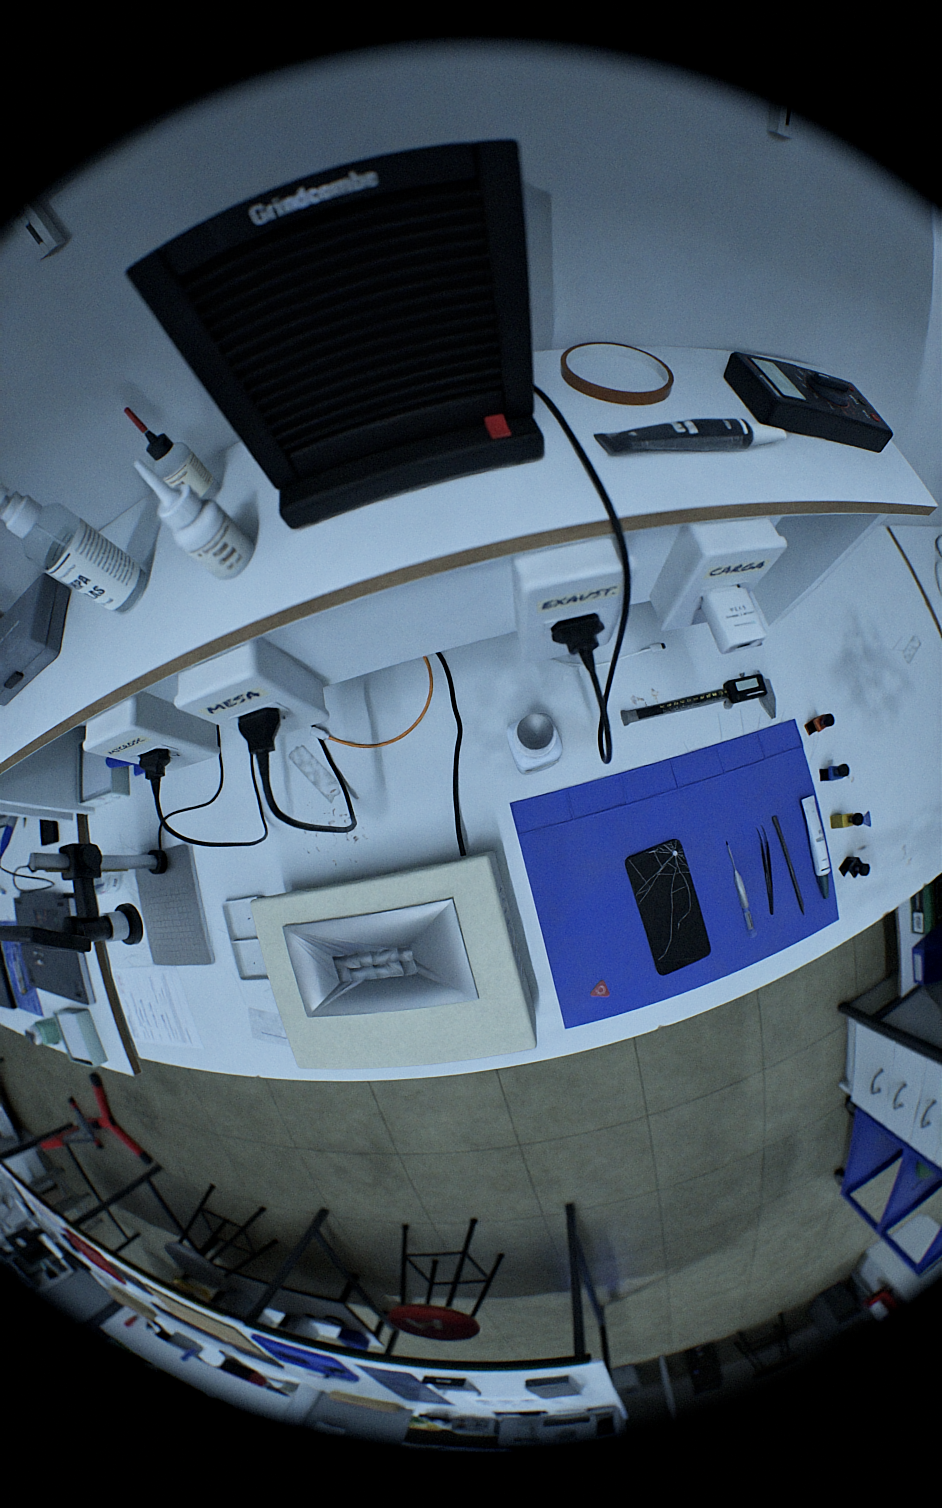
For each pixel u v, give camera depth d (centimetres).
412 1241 95.0
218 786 57.1
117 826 58.2
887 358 18.8
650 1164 96.7
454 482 22.6
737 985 44.1
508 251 10.0
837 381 17.4
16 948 56.0
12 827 49.3
